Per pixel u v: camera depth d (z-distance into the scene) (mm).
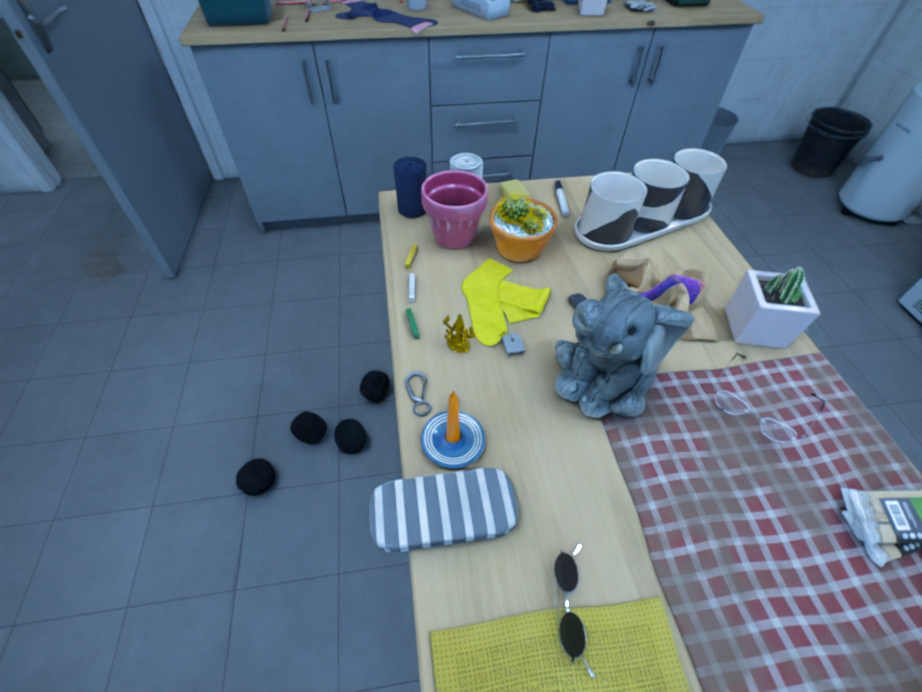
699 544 656
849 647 581
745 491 705
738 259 1045
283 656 1282
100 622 1327
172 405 1779
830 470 729
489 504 659
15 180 2589
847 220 2583
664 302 889
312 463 1639
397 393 808
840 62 2792
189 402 1788
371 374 1751
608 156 2379
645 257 1045
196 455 1651
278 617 1341
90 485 1578
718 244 1077
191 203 2447
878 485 714
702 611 603
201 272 2246
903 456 745
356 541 1476
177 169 2326
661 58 2009
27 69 3530
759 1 2469
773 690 552
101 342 1967
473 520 644
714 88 2189
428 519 645
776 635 588
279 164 2150
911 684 558
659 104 2208
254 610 1351
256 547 1460
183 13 2139
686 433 766
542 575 628
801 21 2579
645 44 1993
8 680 1240
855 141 2657
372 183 2294
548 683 552
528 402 800
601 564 638
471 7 1899
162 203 2155
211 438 1694
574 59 1996
